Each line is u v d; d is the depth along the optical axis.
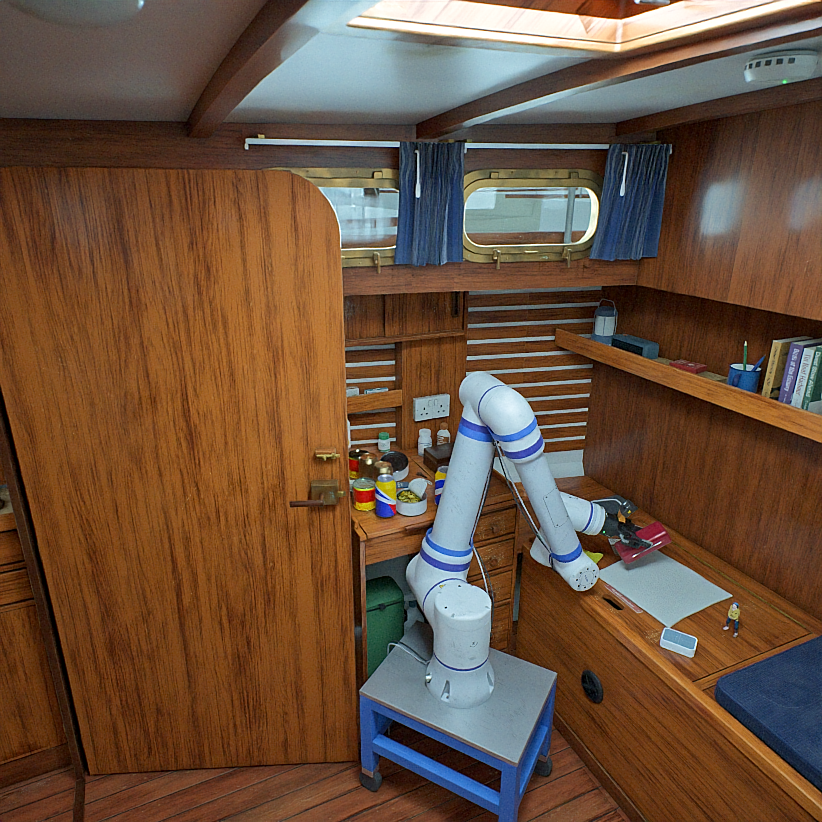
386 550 1.924
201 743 1.945
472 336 2.407
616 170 1.691
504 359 2.469
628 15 0.888
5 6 0.728
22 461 1.593
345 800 1.889
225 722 1.922
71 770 1.990
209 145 1.494
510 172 1.691
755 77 1.032
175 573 1.730
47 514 1.648
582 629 1.923
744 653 1.705
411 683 1.813
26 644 1.822
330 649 1.846
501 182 1.682
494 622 2.230
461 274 1.766
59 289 1.449
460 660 1.697
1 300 1.452
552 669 2.112
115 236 1.415
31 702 1.885
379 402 2.321
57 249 1.419
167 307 1.475
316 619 1.807
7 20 0.779
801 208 1.417
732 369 1.830
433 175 1.558
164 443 1.594
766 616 1.848
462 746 1.653
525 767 1.758
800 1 0.680
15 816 1.855
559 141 1.699
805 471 1.812
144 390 1.543
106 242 1.418
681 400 2.179
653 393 2.291
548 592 2.064
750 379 1.806
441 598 1.727
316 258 1.452
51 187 1.374
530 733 1.656
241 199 1.400
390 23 0.772
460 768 1.990
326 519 1.694
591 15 0.880
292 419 1.588
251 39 0.793
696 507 2.188
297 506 1.585
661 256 1.791
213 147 1.498
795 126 1.406
